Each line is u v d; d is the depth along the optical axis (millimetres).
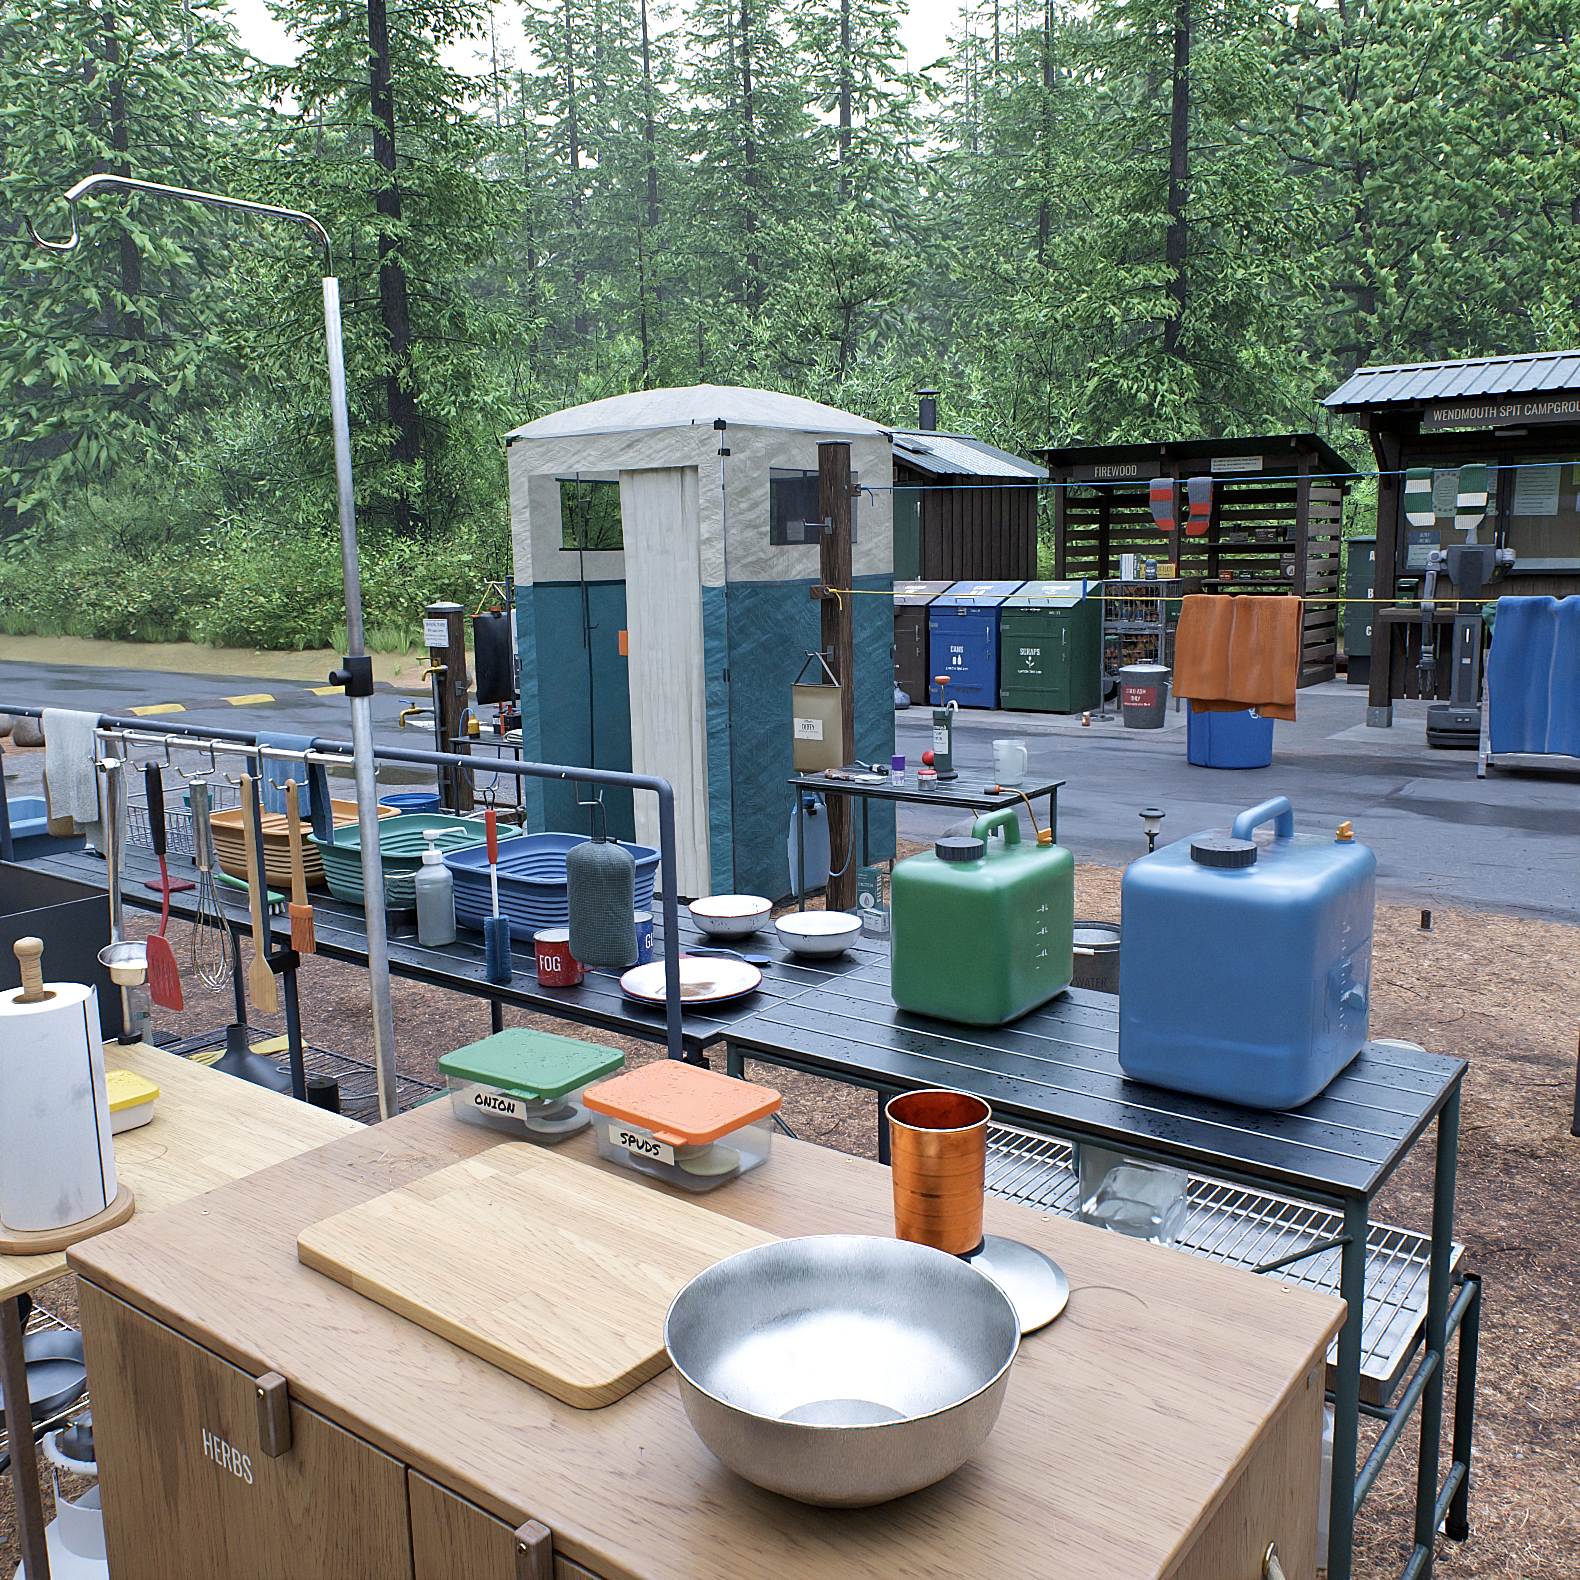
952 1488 860
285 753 1721
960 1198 1042
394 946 2646
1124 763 9511
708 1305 939
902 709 12754
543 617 6231
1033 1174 2450
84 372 30134
